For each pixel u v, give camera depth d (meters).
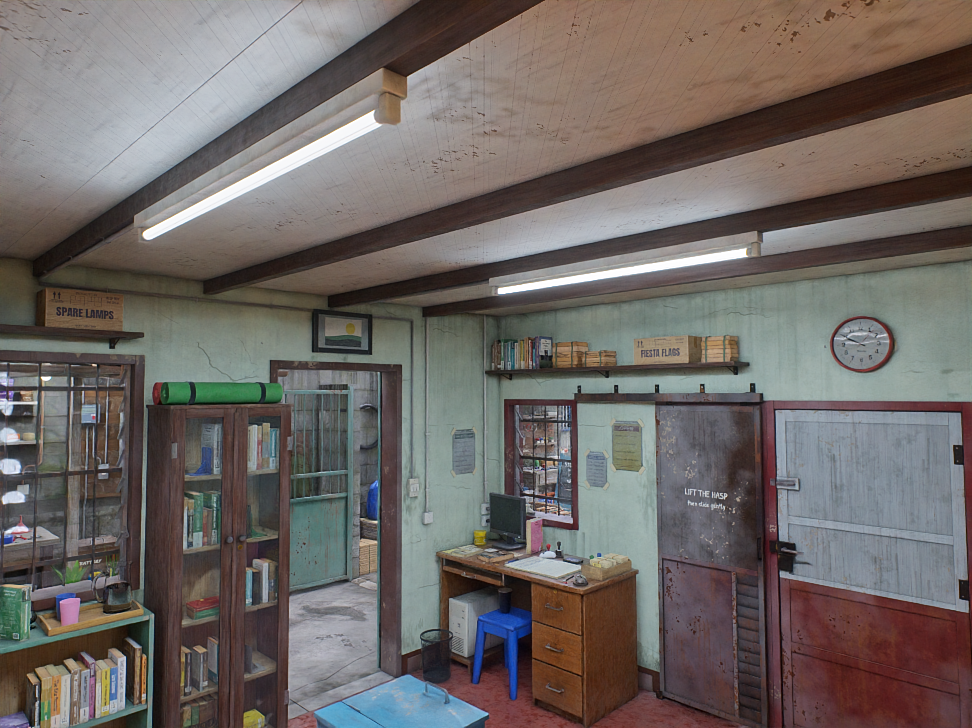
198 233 2.405
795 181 1.837
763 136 1.358
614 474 4.246
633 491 4.142
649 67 1.190
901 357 3.126
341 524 6.297
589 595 3.628
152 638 2.904
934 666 3.001
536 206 1.832
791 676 3.435
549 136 1.509
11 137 1.502
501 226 2.321
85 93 1.284
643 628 4.059
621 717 3.678
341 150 1.590
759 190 1.918
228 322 3.504
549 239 2.520
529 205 1.822
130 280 3.164
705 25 1.055
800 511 3.436
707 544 3.726
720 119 1.418
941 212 2.161
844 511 3.288
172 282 3.304
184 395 3.067
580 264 2.609
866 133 1.498
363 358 4.118
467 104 1.340
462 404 4.719
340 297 3.848
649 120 1.422
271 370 3.659
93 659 2.791
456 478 4.649
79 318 2.833
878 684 3.157
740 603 3.595
